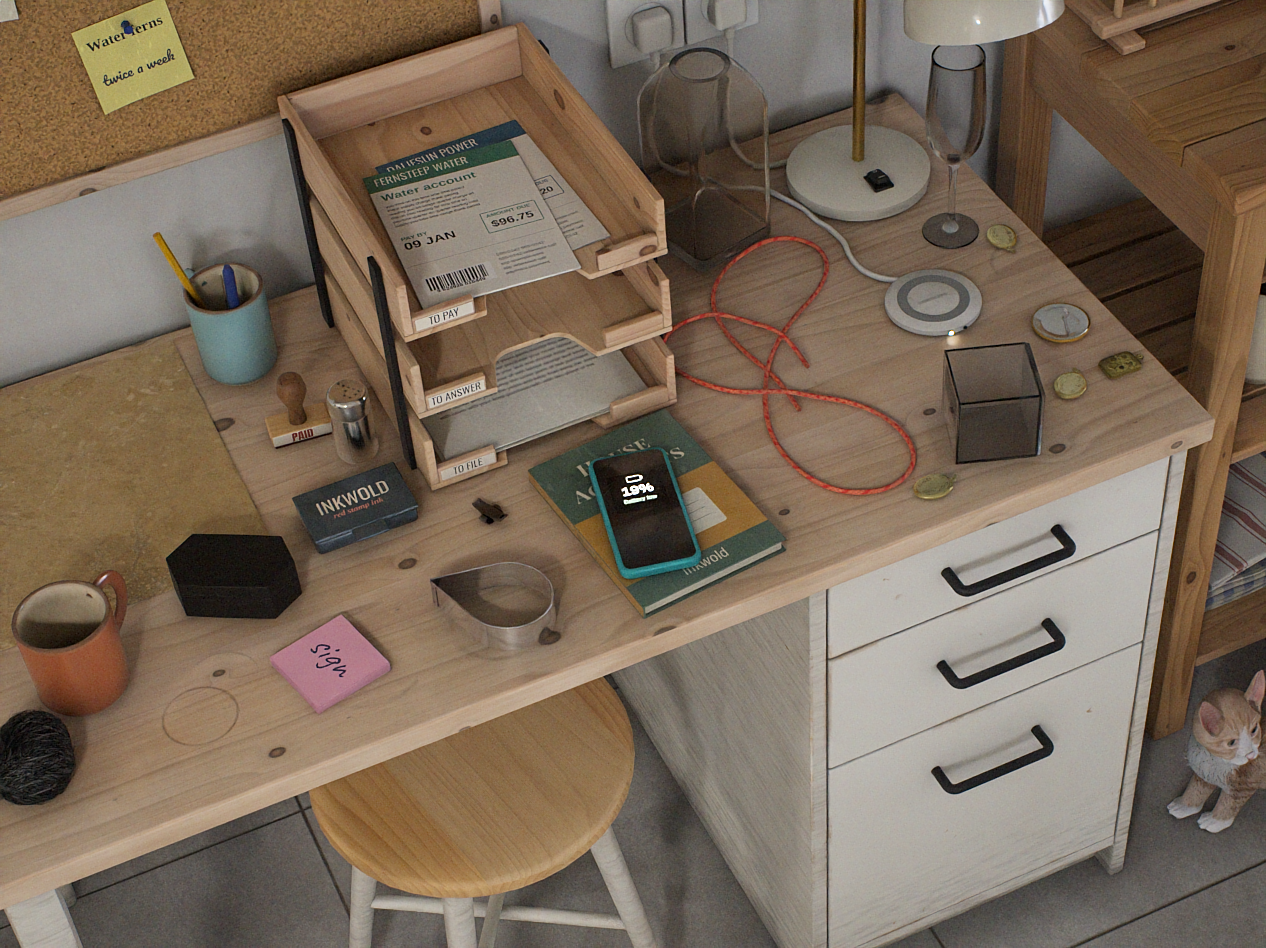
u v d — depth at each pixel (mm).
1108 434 2150
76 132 2151
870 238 2374
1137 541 2270
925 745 2347
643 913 2463
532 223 2106
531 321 2159
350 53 2222
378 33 2220
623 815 2802
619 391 2211
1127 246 2771
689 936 2674
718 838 2735
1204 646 2760
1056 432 2156
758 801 2511
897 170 2409
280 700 1986
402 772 2286
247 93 2202
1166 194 2372
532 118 2227
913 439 2162
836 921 2499
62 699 1961
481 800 2256
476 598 2055
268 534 2126
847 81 2531
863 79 2347
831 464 2146
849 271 2339
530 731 2312
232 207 2294
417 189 2153
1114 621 2346
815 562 2060
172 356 2311
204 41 2145
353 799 2266
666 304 2120
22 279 2244
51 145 2148
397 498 2121
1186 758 2696
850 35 2489
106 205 2230
